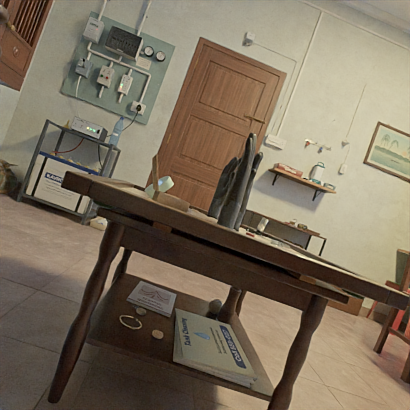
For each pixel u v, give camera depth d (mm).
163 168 2784
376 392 1279
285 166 2683
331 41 2874
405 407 1237
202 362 675
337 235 2928
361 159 2927
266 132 2847
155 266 1950
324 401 1042
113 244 617
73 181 504
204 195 2823
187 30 2766
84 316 622
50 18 2670
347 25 2882
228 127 2822
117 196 513
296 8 2839
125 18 2720
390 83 2931
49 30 2672
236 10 2796
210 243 652
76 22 2688
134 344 677
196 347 733
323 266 561
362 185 2935
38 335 823
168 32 2753
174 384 831
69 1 2679
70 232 2001
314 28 2858
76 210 2357
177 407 746
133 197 517
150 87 2734
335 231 2926
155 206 521
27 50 2070
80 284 1250
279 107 2851
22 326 836
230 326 997
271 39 2829
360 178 2932
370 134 2928
